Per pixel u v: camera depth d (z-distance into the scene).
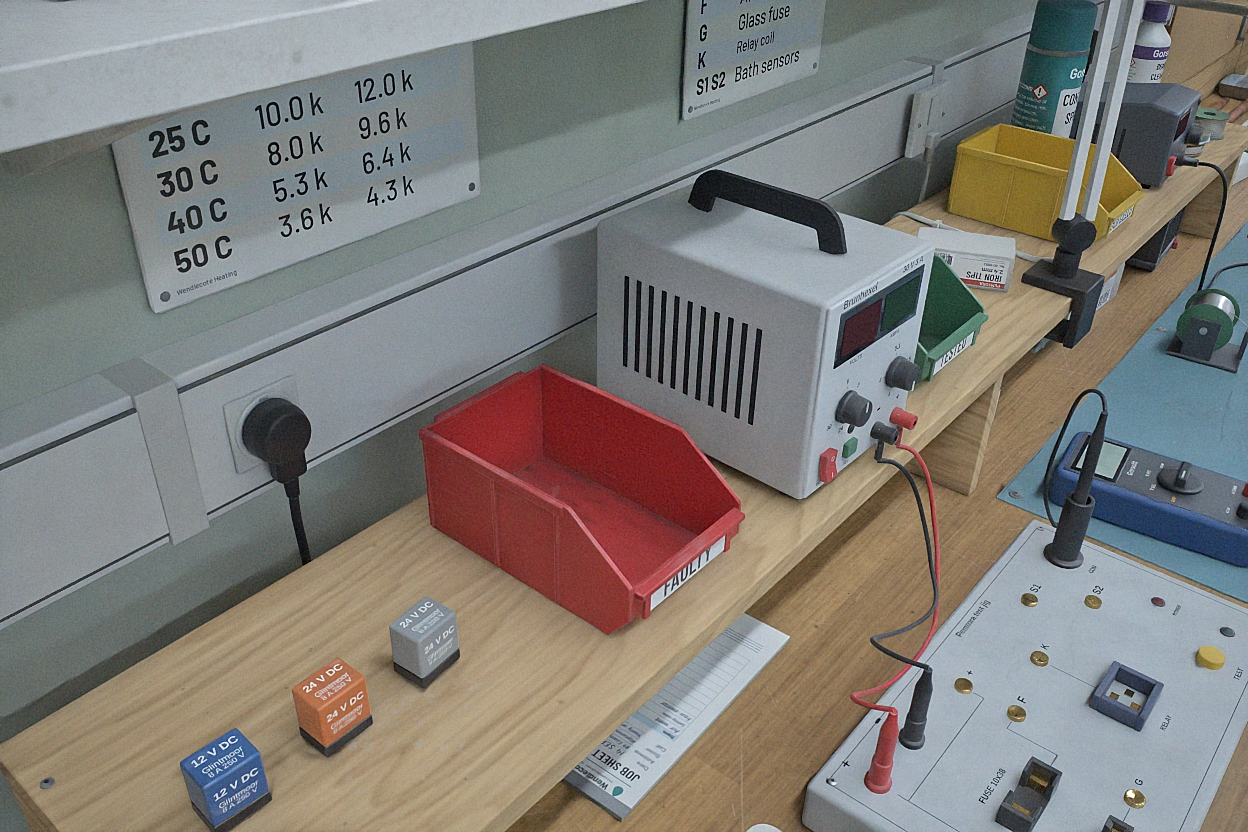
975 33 1.311
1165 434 1.078
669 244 0.688
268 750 0.528
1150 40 1.402
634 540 0.666
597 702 0.559
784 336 0.648
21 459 0.525
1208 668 0.750
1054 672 0.745
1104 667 0.750
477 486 0.625
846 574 0.891
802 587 0.876
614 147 0.858
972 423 0.951
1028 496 0.985
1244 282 1.392
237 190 0.602
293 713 0.549
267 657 0.582
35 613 0.606
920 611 0.854
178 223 0.581
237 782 0.478
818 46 1.031
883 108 1.112
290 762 0.522
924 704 0.667
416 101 0.677
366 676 0.571
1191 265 1.440
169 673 0.570
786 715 0.761
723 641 0.817
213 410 0.602
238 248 0.616
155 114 0.284
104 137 0.420
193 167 0.576
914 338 0.731
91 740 0.531
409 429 0.791
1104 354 1.223
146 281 0.579
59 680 0.634
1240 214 1.604
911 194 1.347
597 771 0.711
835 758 0.679
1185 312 1.195
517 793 0.510
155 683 0.564
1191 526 0.908
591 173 0.847
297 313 0.645
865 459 0.753
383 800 0.505
